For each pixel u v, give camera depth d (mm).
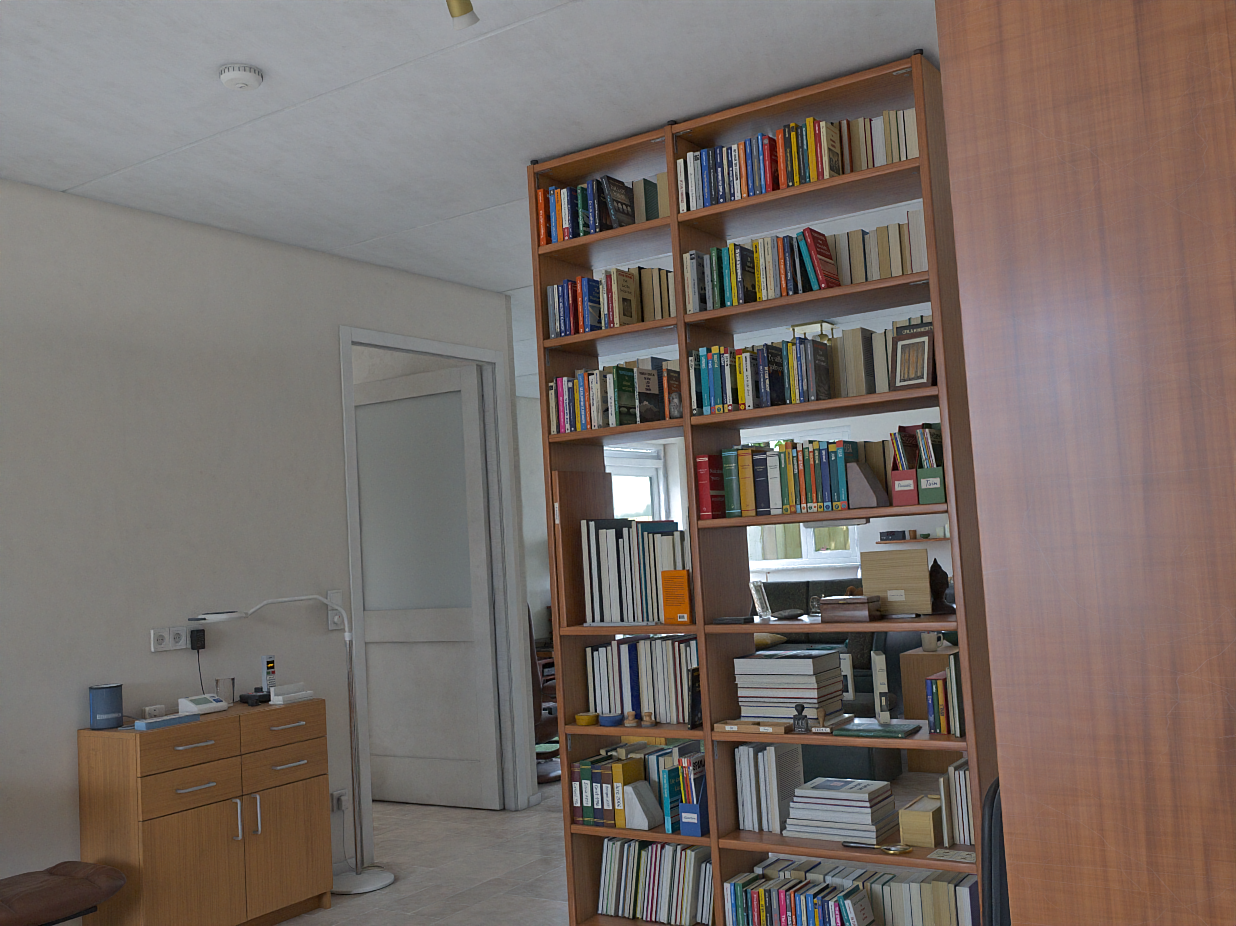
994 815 1802
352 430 5147
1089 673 723
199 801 3955
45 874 3635
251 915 4087
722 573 3759
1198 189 697
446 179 4222
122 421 4222
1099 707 719
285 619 4758
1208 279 693
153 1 2777
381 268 5408
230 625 4532
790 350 3508
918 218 3473
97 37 2945
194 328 4517
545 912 4197
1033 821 739
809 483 3465
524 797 5906
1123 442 716
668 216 3744
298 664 4793
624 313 3880
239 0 2798
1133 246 716
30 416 3936
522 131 3785
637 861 3876
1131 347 715
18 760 3797
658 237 3901
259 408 4745
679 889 3794
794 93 3513
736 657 3705
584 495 4075
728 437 3879
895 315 7455
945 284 3302
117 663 4120
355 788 4725
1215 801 683
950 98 781
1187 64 702
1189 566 694
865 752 5772
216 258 4634
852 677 5933
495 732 5910
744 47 3241
